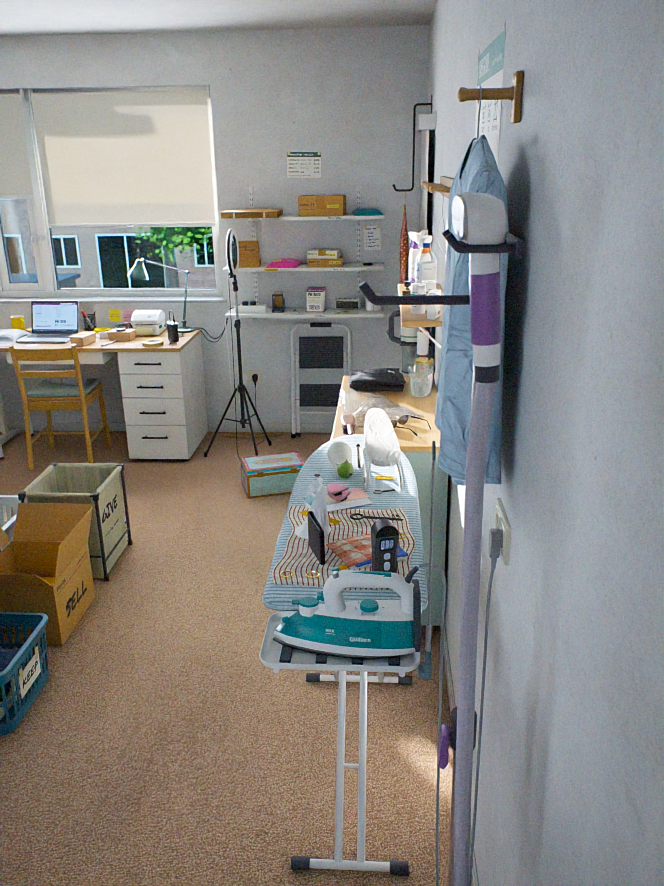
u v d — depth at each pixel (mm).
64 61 4683
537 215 1248
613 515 824
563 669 1047
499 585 1621
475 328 877
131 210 4977
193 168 4865
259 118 4716
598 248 890
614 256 828
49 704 2712
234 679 2822
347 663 1495
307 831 2180
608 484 843
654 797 698
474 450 930
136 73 4678
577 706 971
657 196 700
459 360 1332
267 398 5322
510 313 1506
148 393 4716
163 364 4647
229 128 4747
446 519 2985
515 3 1487
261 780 2361
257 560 3660
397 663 1484
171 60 4641
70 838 2174
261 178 4834
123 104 4770
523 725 1339
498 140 1677
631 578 763
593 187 915
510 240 844
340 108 4667
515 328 1447
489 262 847
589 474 920
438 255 3549
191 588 3430
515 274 1453
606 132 864
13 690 2556
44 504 3345
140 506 4261
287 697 2723
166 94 4733
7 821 2235
